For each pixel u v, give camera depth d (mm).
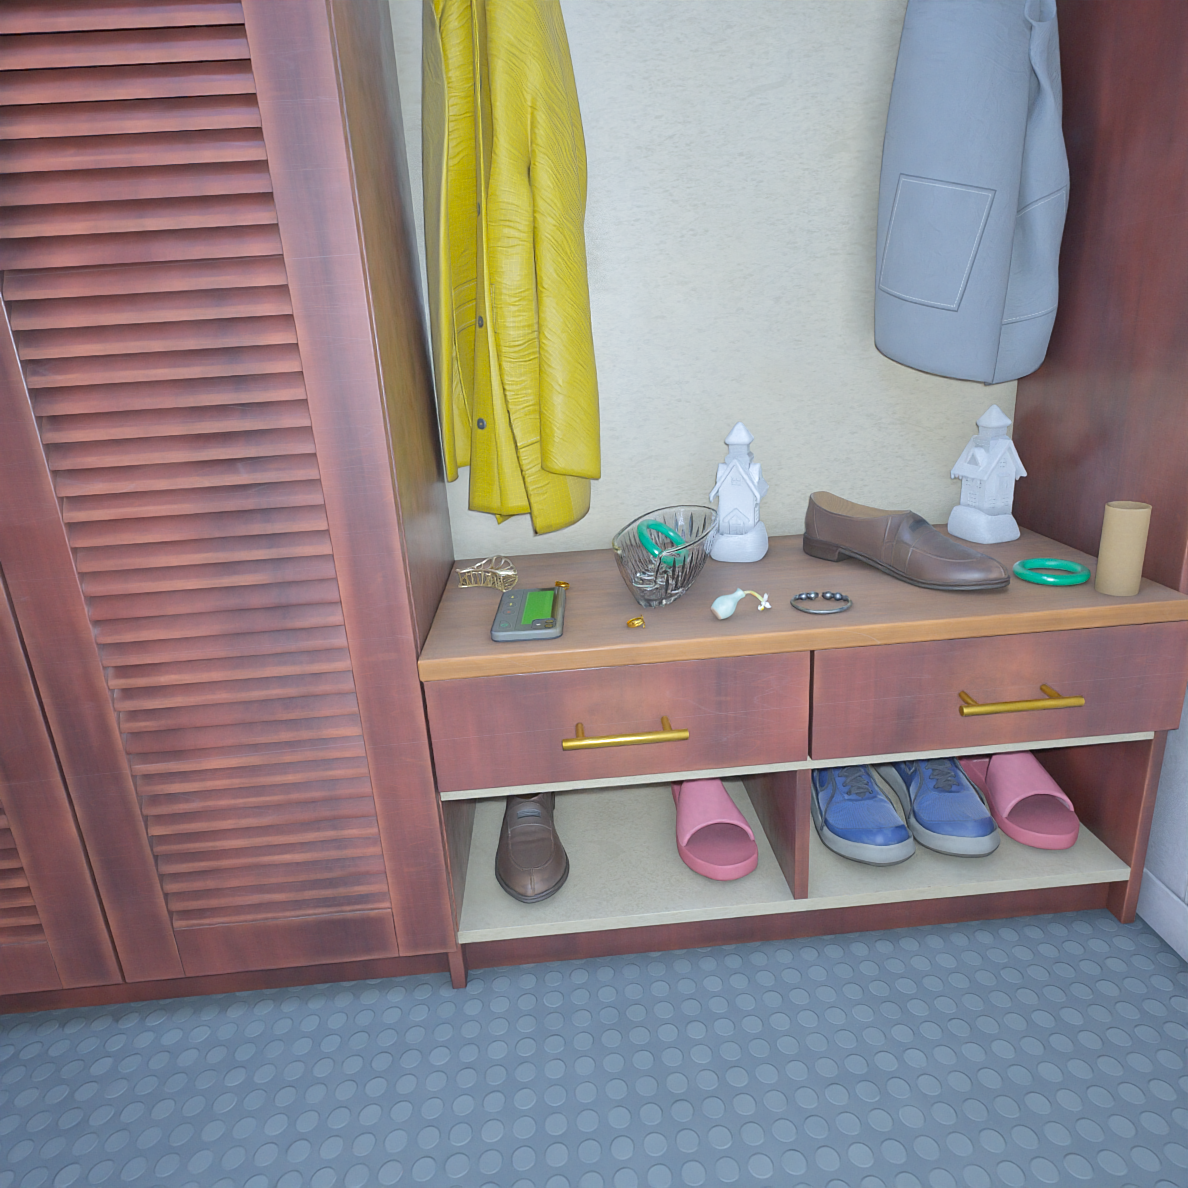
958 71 939
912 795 1157
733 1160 802
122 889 934
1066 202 1033
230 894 954
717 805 1120
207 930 959
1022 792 1122
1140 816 1020
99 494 810
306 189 727
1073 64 1037
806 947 1065
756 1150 811
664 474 1220
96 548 824
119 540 815
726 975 1028
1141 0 916
